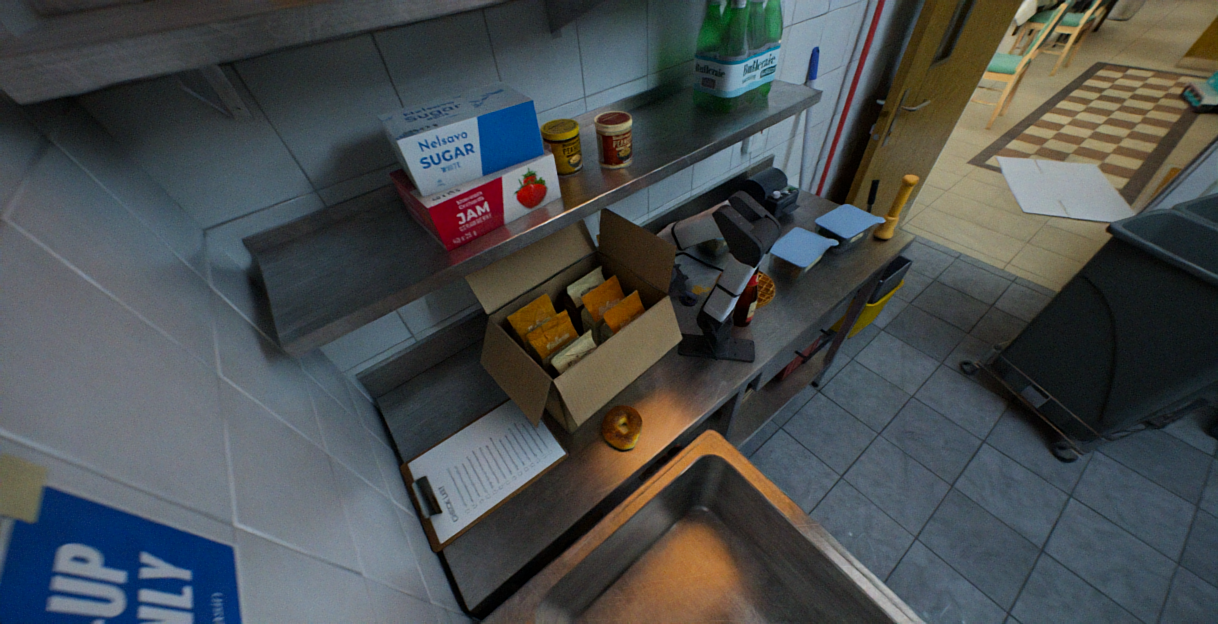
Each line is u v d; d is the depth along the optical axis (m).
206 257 0.609
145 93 0.546
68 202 0.378
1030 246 2.591
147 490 0.276
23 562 0.187
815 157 1.852
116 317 0.346
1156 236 1.413
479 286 0.884
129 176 0.525
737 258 0.785
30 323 0.267
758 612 0.915
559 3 0.759
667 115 1.004
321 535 0.446
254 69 0.597
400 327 0.990
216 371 0.445
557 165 0.807
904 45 1.792
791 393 1.739
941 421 1.837
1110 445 1.713
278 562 0.355
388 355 1.013
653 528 0.953
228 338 0.518
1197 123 3.513
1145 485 1.599
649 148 0.887
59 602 0.191
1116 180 3.019
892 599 0.687
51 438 0.235
